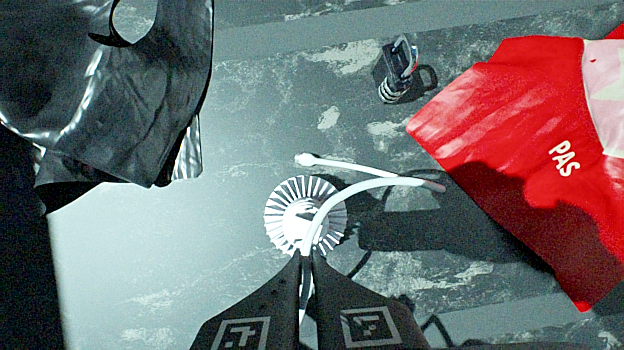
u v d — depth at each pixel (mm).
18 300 276
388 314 101
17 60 233
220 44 285
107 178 263
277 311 108
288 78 287
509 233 291
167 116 261
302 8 288
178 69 262
